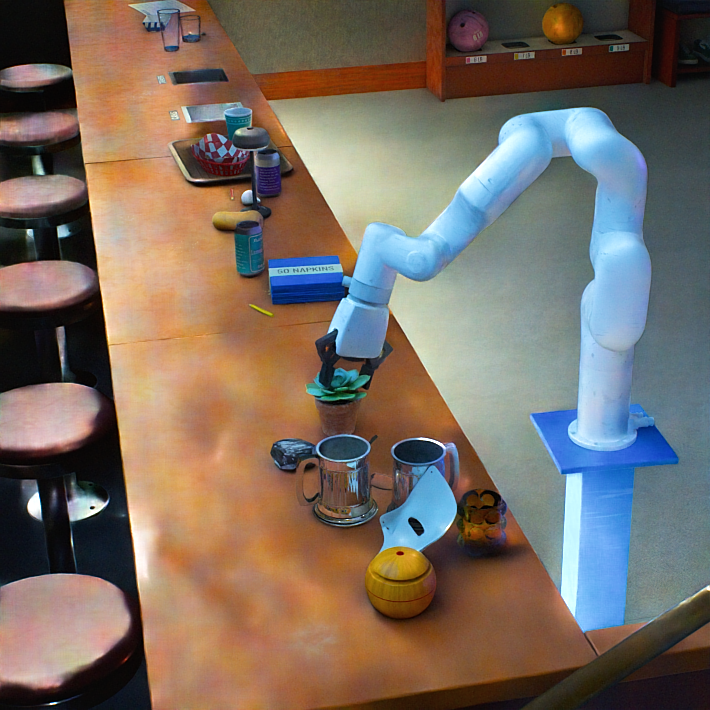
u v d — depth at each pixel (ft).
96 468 14.972
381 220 18.595
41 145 17.737
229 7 23.410
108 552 13.497
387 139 21.937
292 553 7.220
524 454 12.829
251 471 7.991
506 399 13.828
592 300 7.976
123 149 13.744
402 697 6.191
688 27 25.197
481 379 14.242
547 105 23.455
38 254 15.958
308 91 24.285
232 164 12.710
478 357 14.712
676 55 23.994
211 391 8.923
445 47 23.419
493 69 23.913
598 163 7.553
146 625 6.697
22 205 15.236
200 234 11.529
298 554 7.210
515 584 6.921
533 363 14.547
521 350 14.840
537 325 15.410
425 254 7.831
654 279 16.508
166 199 12.351
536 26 24.616
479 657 6.410
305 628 6.641
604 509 8.576
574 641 6.500
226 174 12.836
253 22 23.599
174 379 9.094
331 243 11.264
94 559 13.395
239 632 6.627
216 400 8.807
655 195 19.203
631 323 7.780
